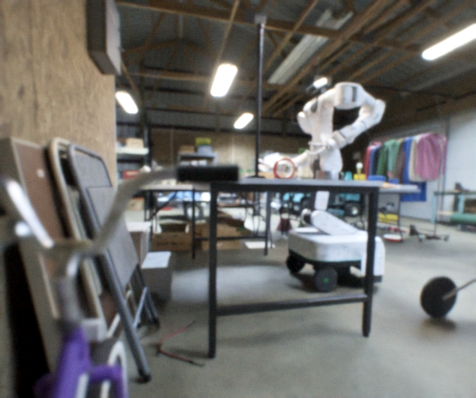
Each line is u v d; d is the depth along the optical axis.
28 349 0.810
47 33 0.930
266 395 0.925
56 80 0.997
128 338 0.971
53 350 0.729
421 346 1.229
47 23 0.930
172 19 7.405
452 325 1.424
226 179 0.395
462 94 5.720
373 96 7.240
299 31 4.153
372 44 4.471
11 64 0.731
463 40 4.066
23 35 0.788
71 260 0.357
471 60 4.967
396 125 7.470
